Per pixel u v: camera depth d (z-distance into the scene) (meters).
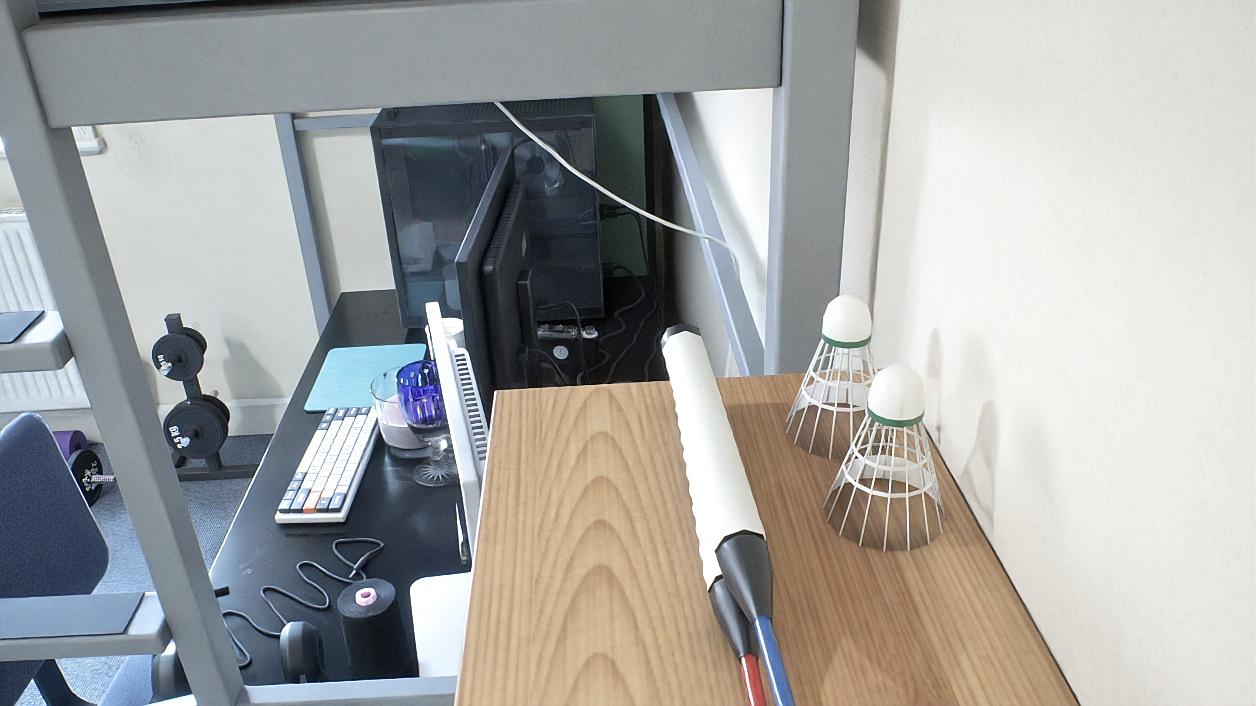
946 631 0.442
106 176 2.661
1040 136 0.414
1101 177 0.366
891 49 0.611
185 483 2.842
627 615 0.459
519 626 0.456
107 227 2.730
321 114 2.610
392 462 1.597
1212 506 0.308
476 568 0.492
